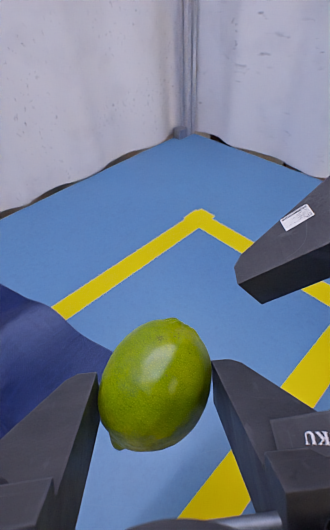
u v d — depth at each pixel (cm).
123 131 71.3
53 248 51.3
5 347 33.5
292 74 56.4
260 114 65.1
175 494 26.6
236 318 39.1
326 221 11.6
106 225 54.8
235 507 25.7
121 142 72.5
